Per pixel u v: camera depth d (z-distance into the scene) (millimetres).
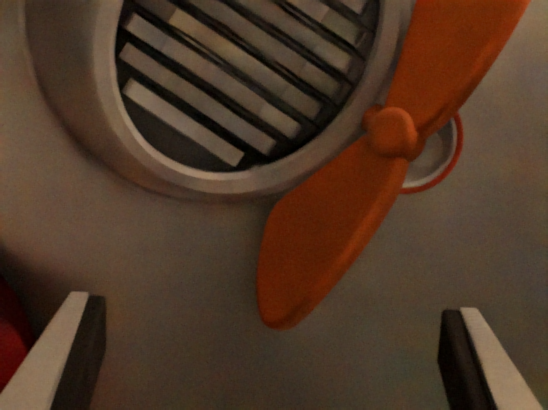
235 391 291
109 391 290
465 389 118
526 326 290
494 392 115
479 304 289
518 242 286
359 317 289
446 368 130
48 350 119
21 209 282
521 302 289
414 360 291
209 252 285
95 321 128
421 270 287
